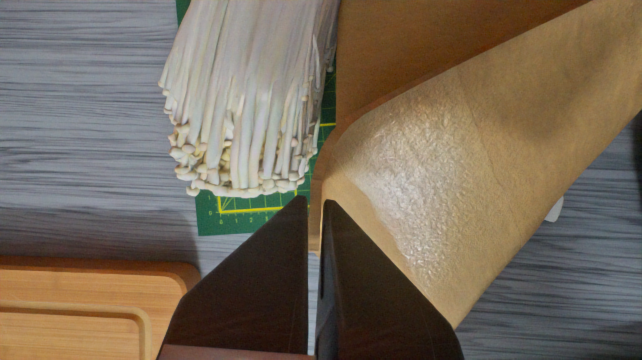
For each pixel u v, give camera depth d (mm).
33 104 198
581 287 183
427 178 116
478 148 107
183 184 195
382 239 132
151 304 177
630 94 97
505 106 98
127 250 199
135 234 199
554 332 185
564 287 183
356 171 118
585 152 111
